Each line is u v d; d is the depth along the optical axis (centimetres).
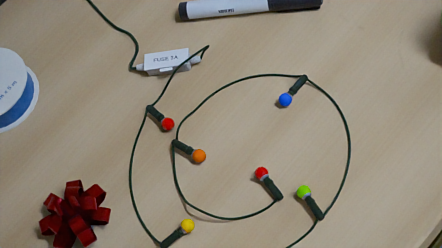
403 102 78.1
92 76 87.7
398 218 73.5
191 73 85.0
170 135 82.5
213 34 86.4
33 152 85.4
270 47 84.1
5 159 85.8
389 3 83.0
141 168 81.7
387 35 81.5
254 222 76.5
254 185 78.1
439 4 81.6
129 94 85.6
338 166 76.9
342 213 74.9
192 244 77.0
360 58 81.1
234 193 78.2
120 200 80.7
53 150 84.9
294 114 80.2
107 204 80.9
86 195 79.7
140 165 81.8
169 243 76.8
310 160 77.8
